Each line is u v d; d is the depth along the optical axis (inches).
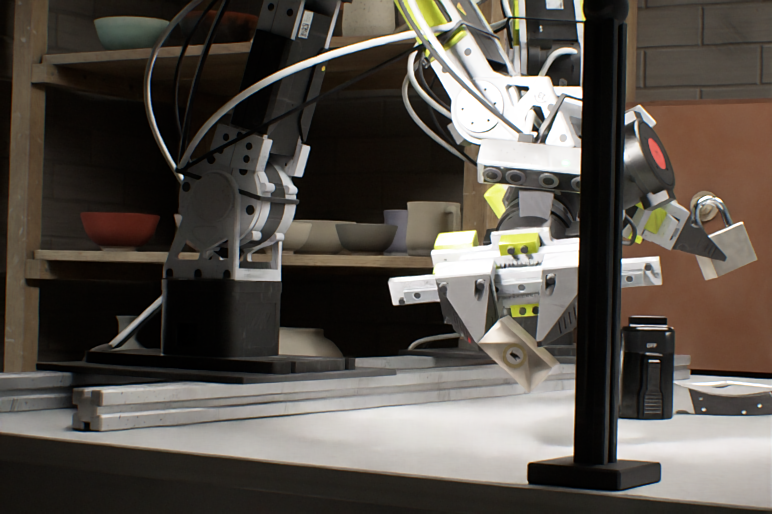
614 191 38.44
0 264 125.35
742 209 94.75
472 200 102.96
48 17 129.60
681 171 96.65
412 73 65.59
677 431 53.09
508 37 65.90
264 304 57.73
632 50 122.44
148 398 49.39
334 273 134.63
